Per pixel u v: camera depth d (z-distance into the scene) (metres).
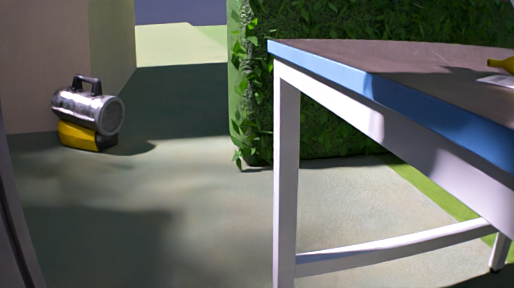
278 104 0.761
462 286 1.045
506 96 0.270
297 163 0.801
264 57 1.868
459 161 0.250
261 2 1.747
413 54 0.544
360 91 0.381
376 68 0.387
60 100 2.227
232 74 2.163
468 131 0.225
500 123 0.196
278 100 0.759
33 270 0.139
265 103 1.936
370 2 1.889
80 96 2.204
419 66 0.415
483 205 0.224
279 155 0.788
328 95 0.497
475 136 0.218
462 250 1.232
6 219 0.130
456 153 0.253
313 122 2.016
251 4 1.754
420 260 1.206
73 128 2.235
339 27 1.897
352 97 0.425
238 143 1.938
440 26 2.007
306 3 1.830
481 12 2.037
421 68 0.400
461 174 0.248
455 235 0.964
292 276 0.886
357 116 0.416
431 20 1.954
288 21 1.839
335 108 0.477
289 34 1.859
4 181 0.124
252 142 1.984
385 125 0.356
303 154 2.060
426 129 0.289
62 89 2.267
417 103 0.283
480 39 2.087
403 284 1.094
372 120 0.382
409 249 0.939
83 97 2.194
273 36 1.847
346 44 0.670
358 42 0.725
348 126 2.040
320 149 2.069
